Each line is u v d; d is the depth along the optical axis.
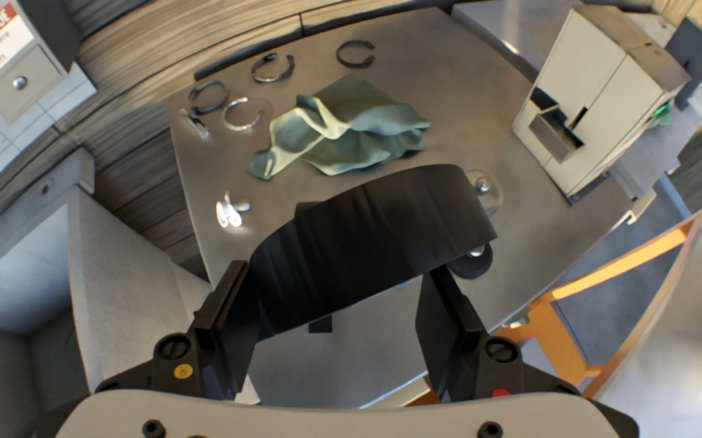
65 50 0.246
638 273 1.172
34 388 0.519
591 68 0.241
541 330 0.967
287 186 0.383
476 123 0.420
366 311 0.322
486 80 0.460
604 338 1.066
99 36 0.327
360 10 0.554
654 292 1.125
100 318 0.350
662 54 0.197
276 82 0.462
